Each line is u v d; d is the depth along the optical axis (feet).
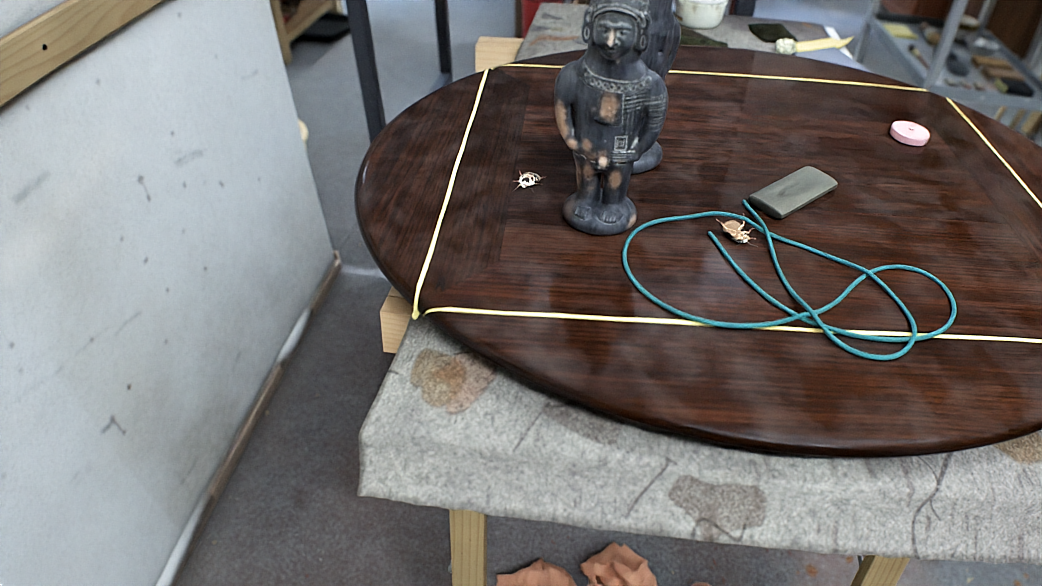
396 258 1.976
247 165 4.238
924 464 1.571
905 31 6.797
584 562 3.669
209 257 3.907
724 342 1.722
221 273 4.058
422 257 1.981
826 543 1.524
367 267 5.937
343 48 9.943
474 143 2.516
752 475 1.558
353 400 4.777
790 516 1.547
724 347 1.708
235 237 4.183
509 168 2.379
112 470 3.147
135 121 3.108
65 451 2.807
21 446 2.537
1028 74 6.022
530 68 3.066
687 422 1.529
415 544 3.939
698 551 3.918
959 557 1.487
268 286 4.689
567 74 1.812
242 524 4.001
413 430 1.643
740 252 2.015
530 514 1.593
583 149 1.926
